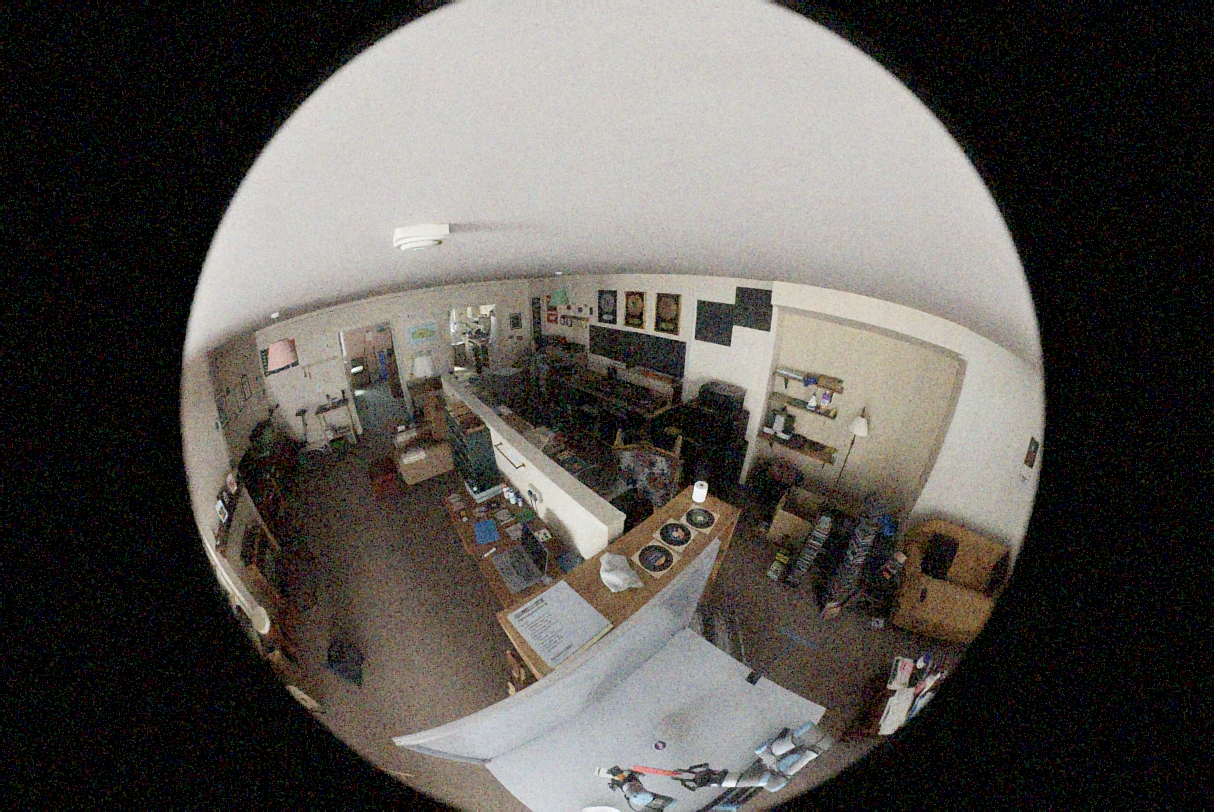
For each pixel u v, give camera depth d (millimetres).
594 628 1008
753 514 3119
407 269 1098
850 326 2444
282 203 115
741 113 131
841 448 2867
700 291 3407
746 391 3327
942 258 252
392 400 6191
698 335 3585
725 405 3153
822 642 1545
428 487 3437
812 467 3198
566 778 510
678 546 1431
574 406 4755
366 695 921
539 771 529
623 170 278
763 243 665
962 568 1127
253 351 2435
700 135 178
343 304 3772
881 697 644
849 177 174
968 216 89
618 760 616
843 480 2901
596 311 4890
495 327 6639
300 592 1468
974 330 1049
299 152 65
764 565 2436
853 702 901
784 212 358
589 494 1680
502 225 547
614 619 1053
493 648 1692
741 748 592
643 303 4109
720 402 3193
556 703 646
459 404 2959
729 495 3463
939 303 733
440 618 1841
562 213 488
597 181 317
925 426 2024
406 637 1579
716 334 3398
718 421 3213
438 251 770
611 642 649
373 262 684
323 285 824
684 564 1321
